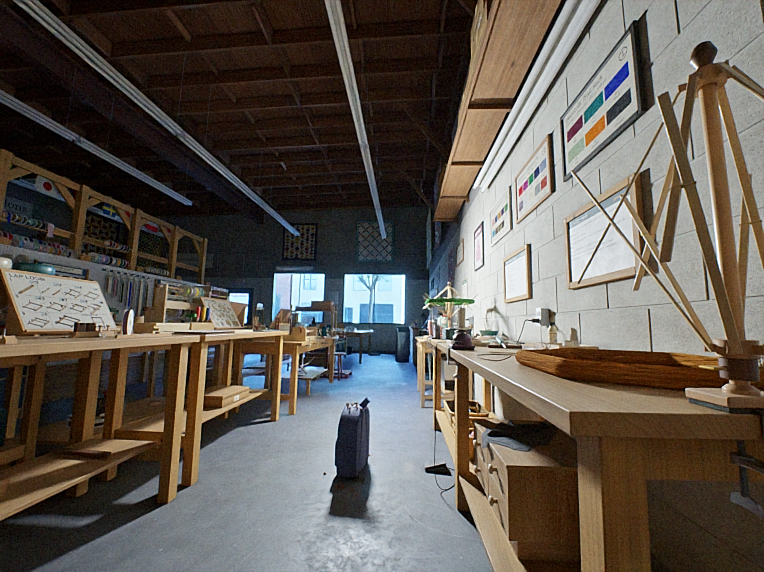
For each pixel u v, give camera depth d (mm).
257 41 4296
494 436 1261
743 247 466
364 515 1483
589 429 366
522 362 786
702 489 812
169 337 1495
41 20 2636
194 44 4336
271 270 10214
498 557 989
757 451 438
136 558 1174
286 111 5959
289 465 1992
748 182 461
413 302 9890
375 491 1701
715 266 362
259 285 10174
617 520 423
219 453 2149
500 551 1016
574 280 1432
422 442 2430
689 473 439
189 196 9372
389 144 7158
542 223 1803
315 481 1796
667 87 939
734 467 437
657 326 972
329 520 1440
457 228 4700
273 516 1460
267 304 10089
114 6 3753
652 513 975
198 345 1797
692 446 442
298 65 4905
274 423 2821
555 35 1400
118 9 3745
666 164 943
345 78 3247
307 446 2308
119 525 1362
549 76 1583
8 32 3678
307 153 7347
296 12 4070
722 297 368
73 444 1594
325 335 4609
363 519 1452
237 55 4690
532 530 982
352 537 1327
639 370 532
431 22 4212
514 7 1554
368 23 4253
